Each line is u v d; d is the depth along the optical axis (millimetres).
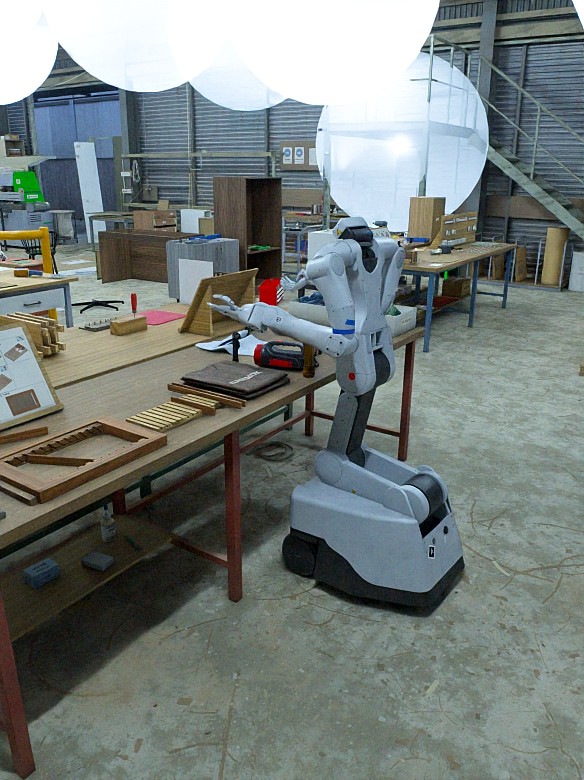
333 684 2051
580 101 8731
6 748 1796
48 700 1969
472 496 3259
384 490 2411
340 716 1927
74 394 2371
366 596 2383
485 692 2019
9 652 1584
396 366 5421
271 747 1819
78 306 7674
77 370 2653
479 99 8210
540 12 8498
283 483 3380
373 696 2003
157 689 2022
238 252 7907
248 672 2098
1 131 15365
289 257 12082
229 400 2225
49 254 5928
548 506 3164
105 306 7527
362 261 2275
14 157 14037
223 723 1898
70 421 2117
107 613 2370
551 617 2366
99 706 1951
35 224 13074
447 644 2229
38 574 2212
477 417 4311
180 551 2767
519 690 2026
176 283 7568
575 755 1790
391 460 2572
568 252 9381
